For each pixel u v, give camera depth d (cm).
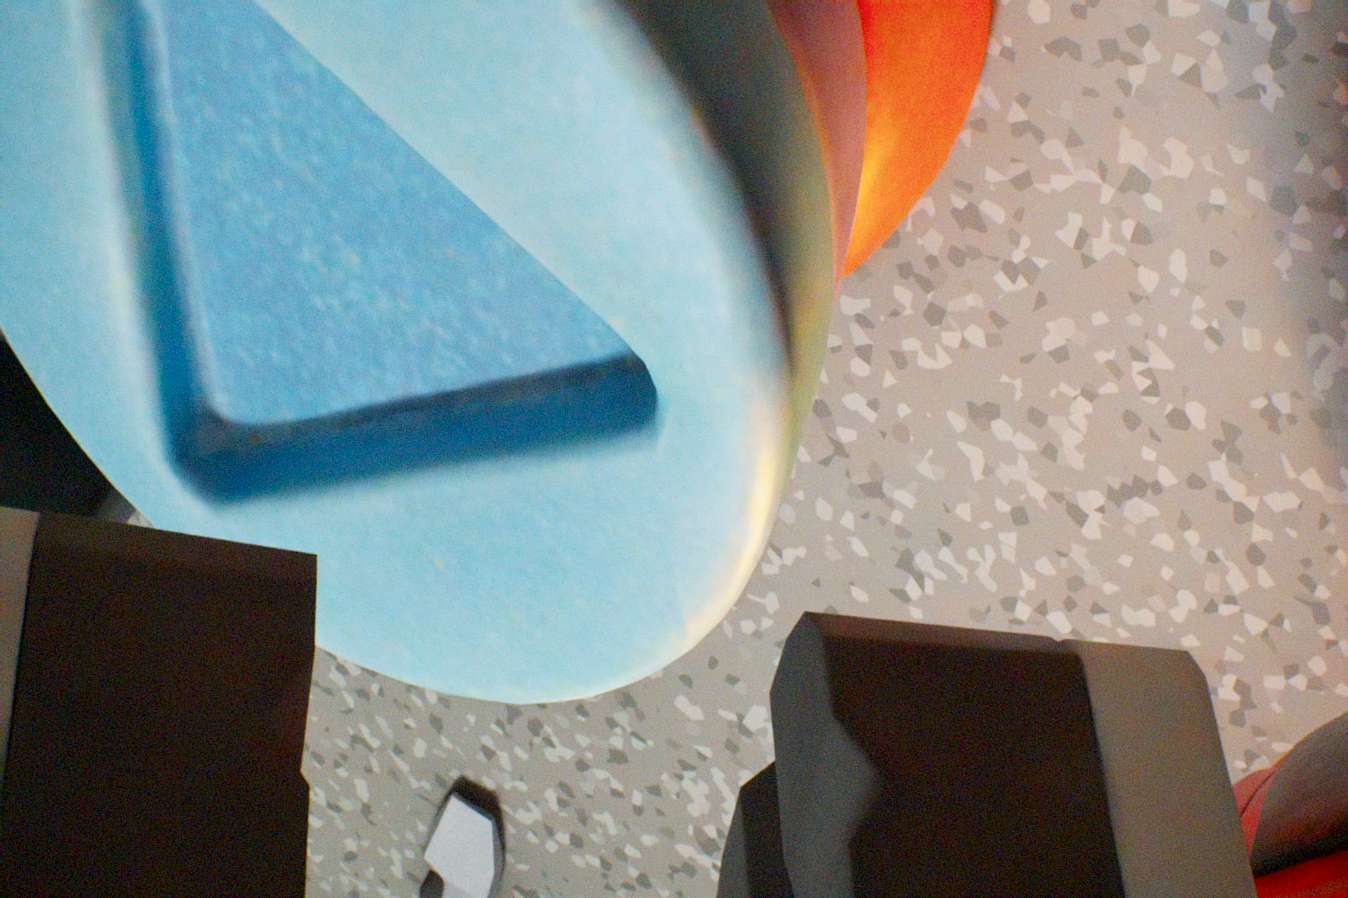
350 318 23.3
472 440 22.9
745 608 32.3
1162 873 7.9
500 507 22.7
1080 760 8.2
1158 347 26.5
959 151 26.3
